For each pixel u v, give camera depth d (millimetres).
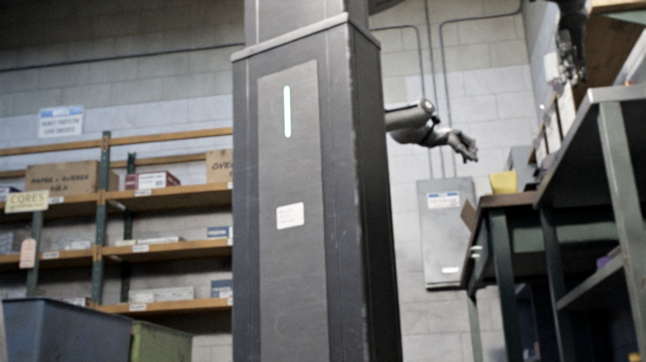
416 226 4578
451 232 4406
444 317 4369
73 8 5535
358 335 916
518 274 2522
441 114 4798
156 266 4754
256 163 1086
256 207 1063
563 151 1505
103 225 4406
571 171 1627
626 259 1165
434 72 4909
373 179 1027
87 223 4930
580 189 1776
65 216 4917
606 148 1227
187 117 5083
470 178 4498
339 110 1027
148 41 5334
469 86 4834
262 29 1175
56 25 5507
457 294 4405
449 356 4292
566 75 1558
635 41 2418
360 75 1062
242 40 5216
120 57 5298
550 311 3449
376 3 1376
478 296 4380
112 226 4895
